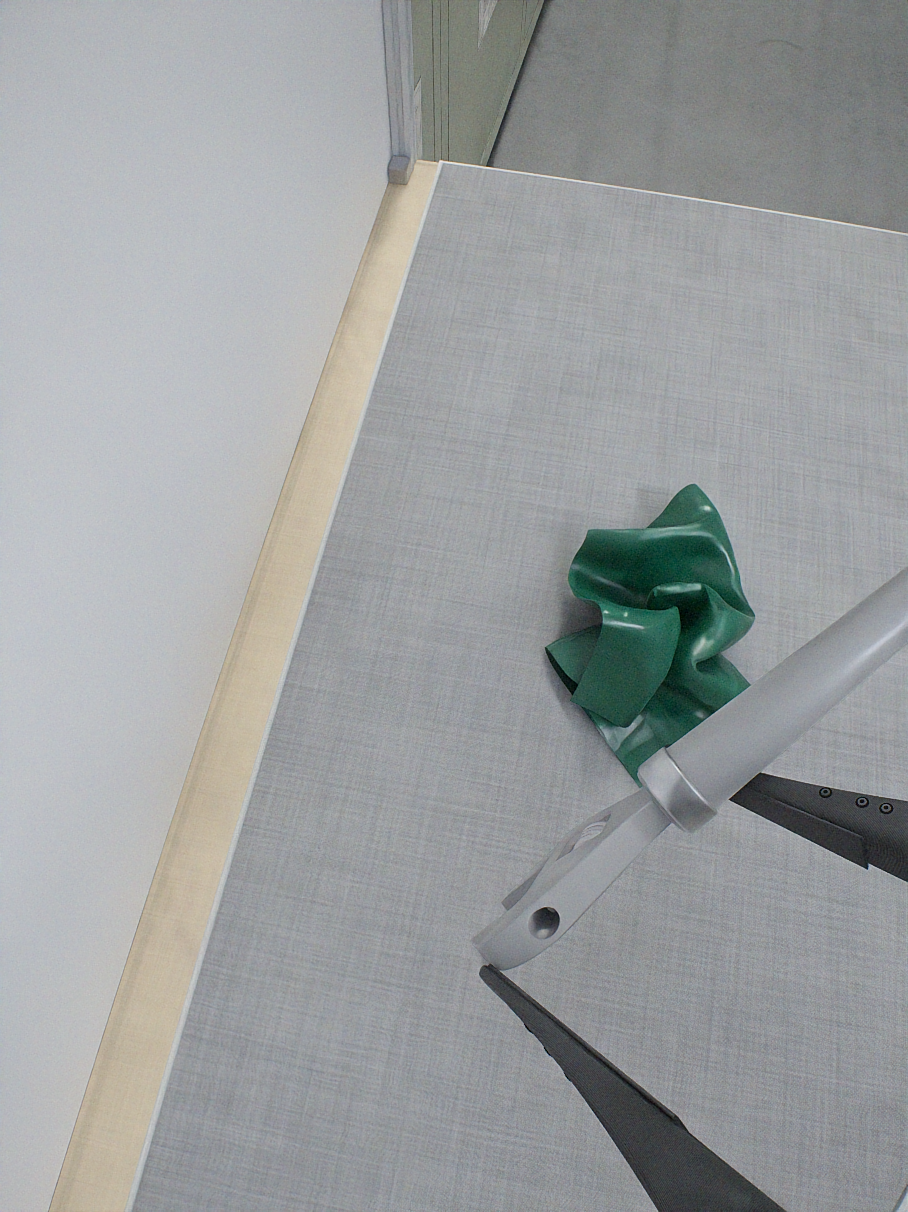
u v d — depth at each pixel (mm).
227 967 501
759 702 242
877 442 672
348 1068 479
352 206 691
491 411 679
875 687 583
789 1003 496
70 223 316
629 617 514
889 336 720
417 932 511
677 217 778
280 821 539
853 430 677
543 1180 456
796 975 503
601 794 549
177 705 515
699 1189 176
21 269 293
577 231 768
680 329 719
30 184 288
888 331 723
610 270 747
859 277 750
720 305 732
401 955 506
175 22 361
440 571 617
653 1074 480
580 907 236
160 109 364
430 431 670
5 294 287
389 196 786
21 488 318
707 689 534
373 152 723
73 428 346
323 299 661
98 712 414
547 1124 468
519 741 563
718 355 707
